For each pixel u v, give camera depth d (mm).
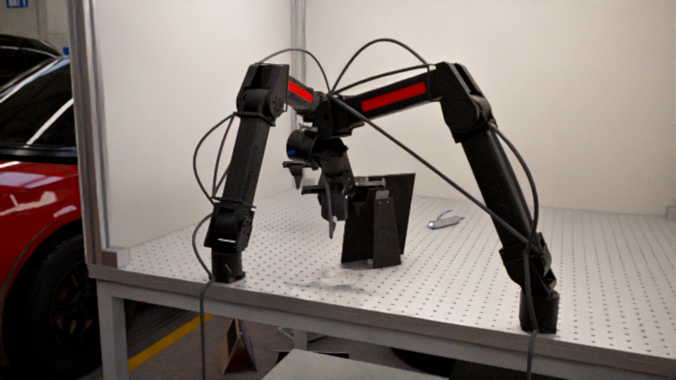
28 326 2169
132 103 1315
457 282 1138
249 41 1770
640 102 1698
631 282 1149
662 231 1554
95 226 1199
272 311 1085
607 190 1772
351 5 1968
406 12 1904
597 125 1751
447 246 1388
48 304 2241
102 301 1242
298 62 2033
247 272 1188
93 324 2611
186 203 1536
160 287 1163
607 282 1147
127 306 2666
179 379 2446
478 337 934
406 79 957
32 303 2175
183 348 2730
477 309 1003
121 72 1275
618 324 947
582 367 891
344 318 1019
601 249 1377
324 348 2745
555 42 1754
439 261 1271
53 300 2263
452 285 1121
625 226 1604
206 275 1163
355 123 1025
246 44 1755
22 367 2335
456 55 1868
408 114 1961
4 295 2094
